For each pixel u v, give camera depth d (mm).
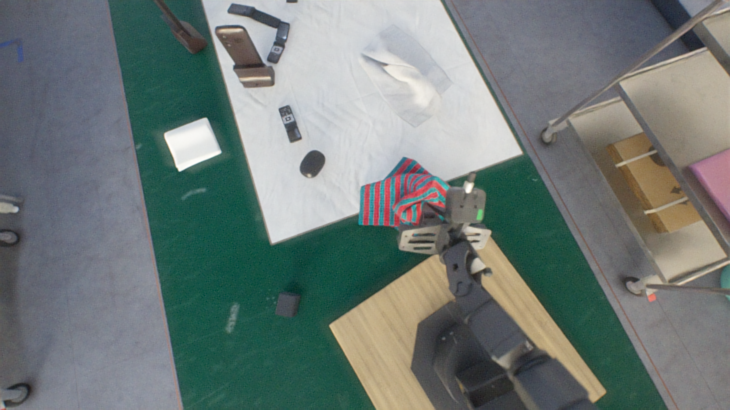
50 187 1456
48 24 1705
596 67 1604
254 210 598
